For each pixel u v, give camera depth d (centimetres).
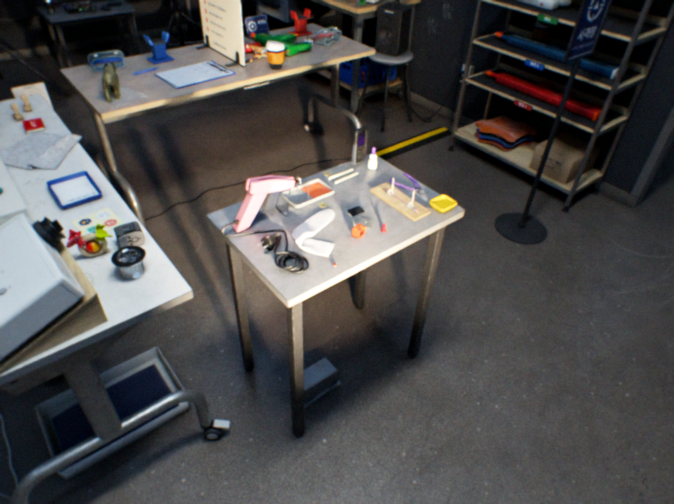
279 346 200.5
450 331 210.0
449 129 360.2
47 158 168.4
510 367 196.5
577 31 198.0
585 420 179.3
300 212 147.4
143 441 167.2
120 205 150.3
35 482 127.7
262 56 257.7
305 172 306.4
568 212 282.5
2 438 166.2
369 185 160.4
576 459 167.6
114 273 127.1
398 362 196.4
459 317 216.4
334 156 323.3
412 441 170.6
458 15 332.8
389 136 348.2
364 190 158.0
